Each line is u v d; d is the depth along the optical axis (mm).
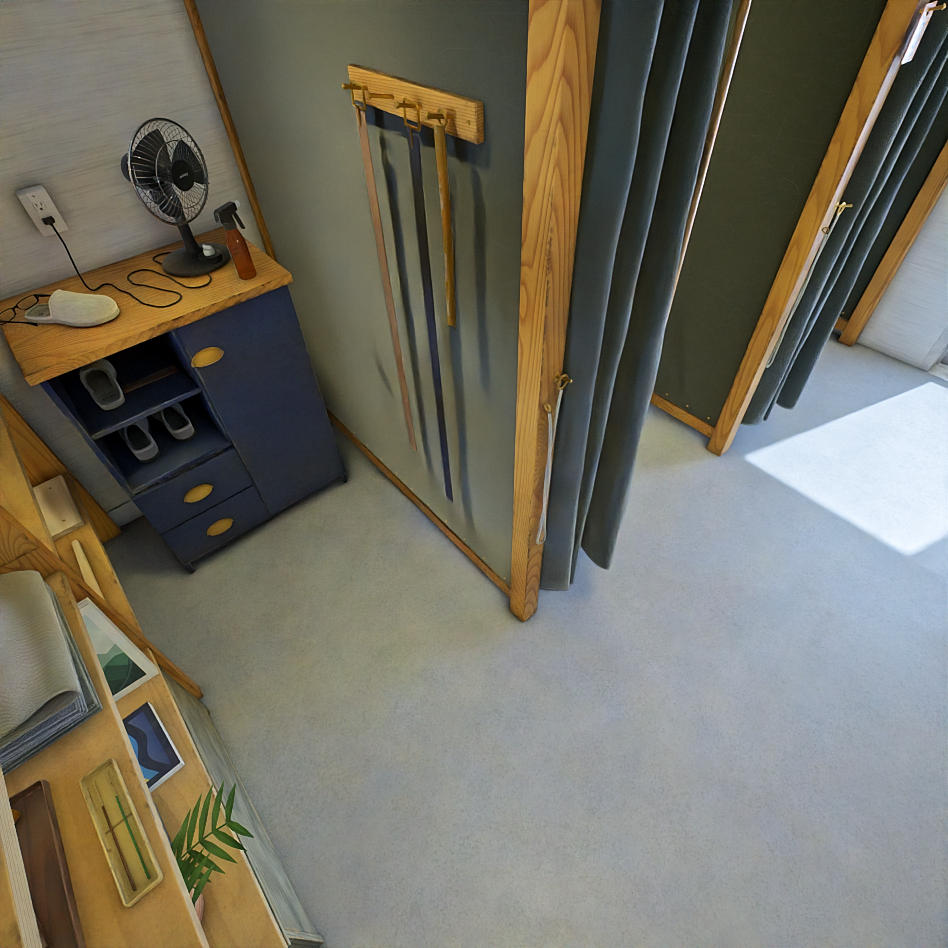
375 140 1184
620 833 1525
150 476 1823
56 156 1546
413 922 1414
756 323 2013
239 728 1752
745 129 1718
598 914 1411
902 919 1381
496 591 2044
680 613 1957
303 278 1950
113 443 1937
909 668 1796
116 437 1957
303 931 1281
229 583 2113
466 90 911
